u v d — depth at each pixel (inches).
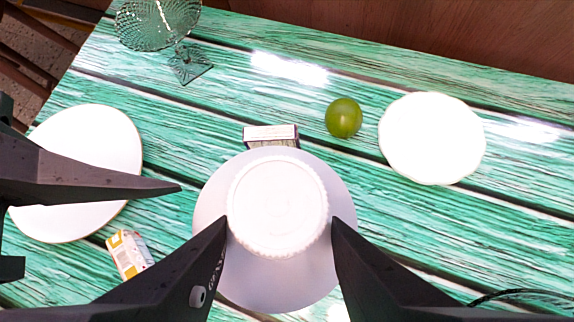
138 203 20.62
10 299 19.60
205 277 3.81
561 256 16.45
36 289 19.59
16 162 4.69
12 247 20.76
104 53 25.38
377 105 20.70
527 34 19.49
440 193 18.31
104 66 24.92
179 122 22.27
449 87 20.45
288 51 23.07
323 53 22.61
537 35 19.29
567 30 18.29
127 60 24.81
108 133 22.30
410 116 19.84
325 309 17.09
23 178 4.69
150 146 21.93
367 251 3.69
